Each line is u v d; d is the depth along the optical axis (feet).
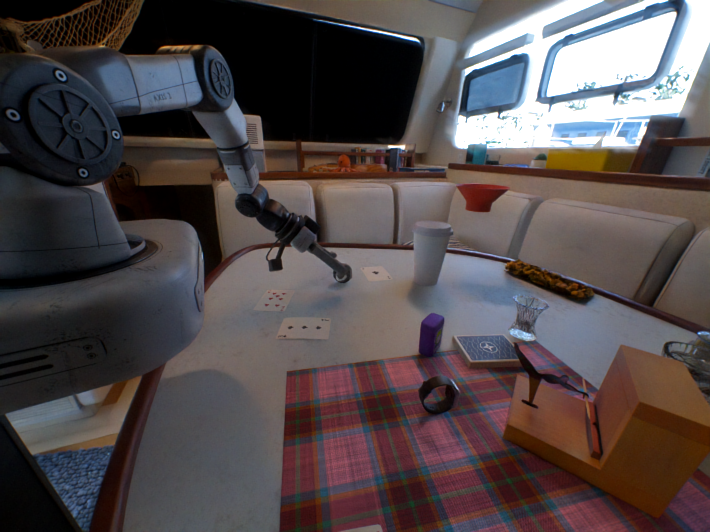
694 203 2.907
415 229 1.997
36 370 0.573
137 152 6.123
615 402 0.845
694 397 0.726
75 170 0.649
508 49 5.221
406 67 6.687
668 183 3.071
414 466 0.887
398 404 1.107
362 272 2.342
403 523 0.750
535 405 1.031
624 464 0.777
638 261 2.989
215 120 1.284
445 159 7.547
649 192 3.226
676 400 0.716
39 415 3.162
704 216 2.852
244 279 2.170
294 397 1.129
